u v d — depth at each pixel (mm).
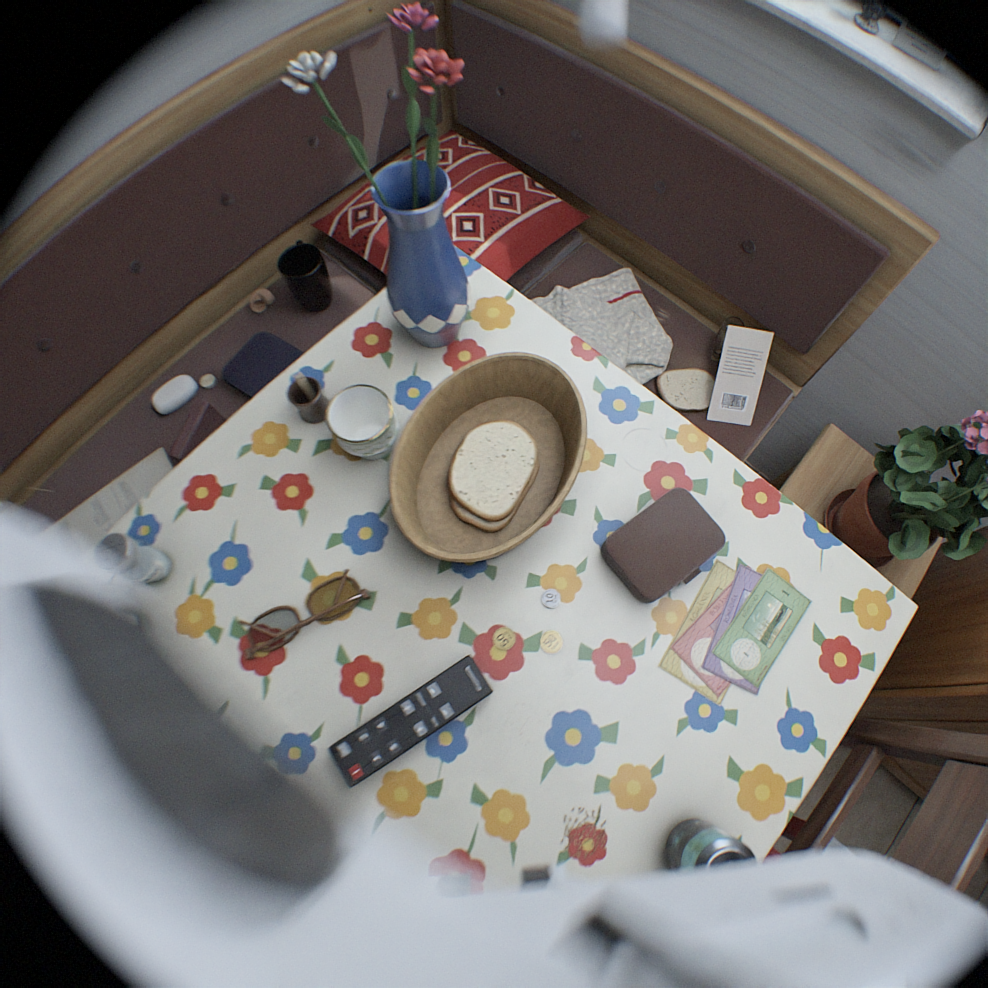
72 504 863
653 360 991
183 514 579
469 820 508
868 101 623
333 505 594
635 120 829
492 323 681
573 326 984
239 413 621
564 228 1038
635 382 668
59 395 814
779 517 625
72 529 845
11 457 799
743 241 873
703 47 712
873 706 987
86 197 661
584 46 799
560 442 629
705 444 648
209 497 587
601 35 60
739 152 763
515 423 609
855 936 89
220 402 939
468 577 580
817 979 72
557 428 635
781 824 523
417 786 514
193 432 825
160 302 867
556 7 783
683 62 750
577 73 826
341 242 1003
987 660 740
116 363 893
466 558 515
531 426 633
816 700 564
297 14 734
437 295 566
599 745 537
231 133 760
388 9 819
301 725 523
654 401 661
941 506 672
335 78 829
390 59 882
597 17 57
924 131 602
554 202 1024
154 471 887
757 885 116
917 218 684
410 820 504
